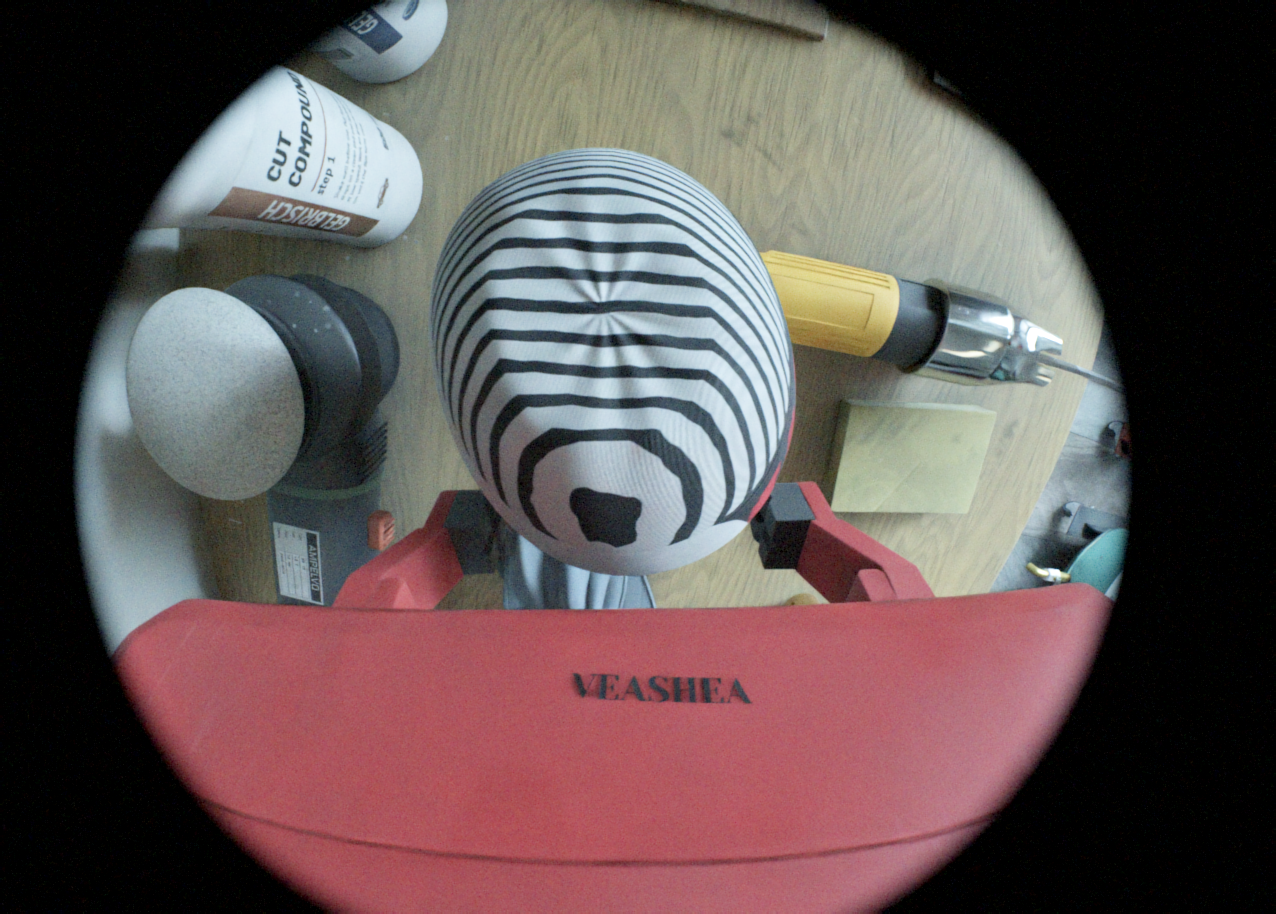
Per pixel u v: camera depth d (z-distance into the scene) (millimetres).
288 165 128
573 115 206
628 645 72
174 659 70
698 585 302
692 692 65
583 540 87
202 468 156
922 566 289
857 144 203
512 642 73
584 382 73
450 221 227
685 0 177
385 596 91
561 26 190
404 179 201
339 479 223
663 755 58
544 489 80
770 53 190
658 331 73
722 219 81
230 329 138
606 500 79
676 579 301
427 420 269
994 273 220
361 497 239
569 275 74
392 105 206
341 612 80
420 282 239
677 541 89
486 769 57
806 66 190
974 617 70
